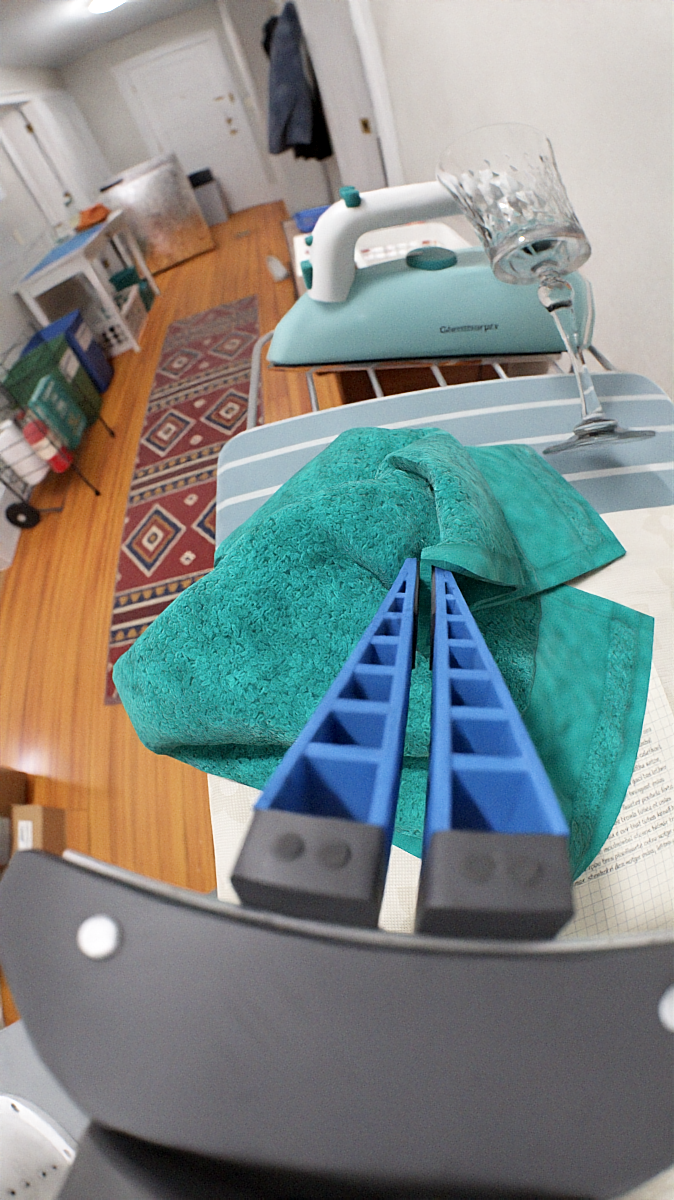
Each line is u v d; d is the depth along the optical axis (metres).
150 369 2.081
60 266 1.616
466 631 0.110
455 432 0.266
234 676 0.162
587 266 0.329
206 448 1.649
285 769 0.072
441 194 0.204
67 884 0.051
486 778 0.068
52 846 1.082
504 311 0.263
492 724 0.078
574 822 0.153
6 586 1.660
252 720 0.164
